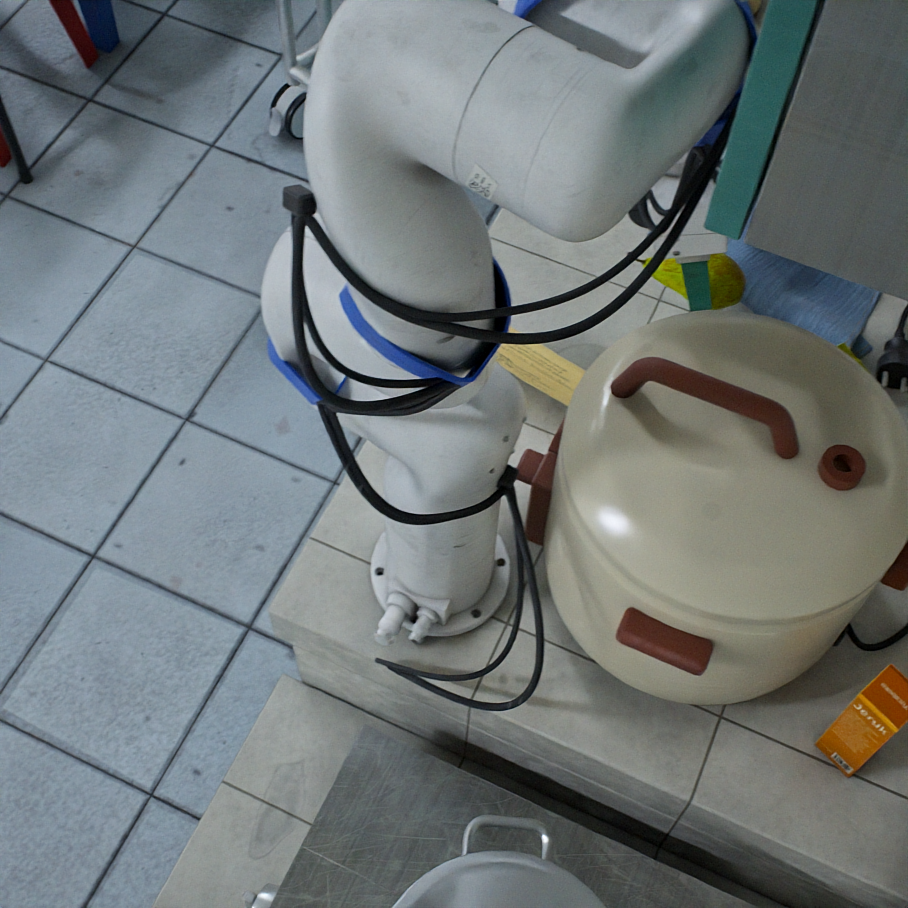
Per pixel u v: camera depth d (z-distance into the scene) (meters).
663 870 1.030
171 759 1.873
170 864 1.794
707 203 1.019
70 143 2.521
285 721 1.186
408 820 1.046
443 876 0.875
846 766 1.008
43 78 2.615
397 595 1.050
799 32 0.464
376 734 1.084
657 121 0.577
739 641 0.886
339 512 1.134
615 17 0.634
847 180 0.509
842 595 0.858
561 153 0.560
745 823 0.997
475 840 1.039
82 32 2.579
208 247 2.389
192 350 2.263
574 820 1.144
